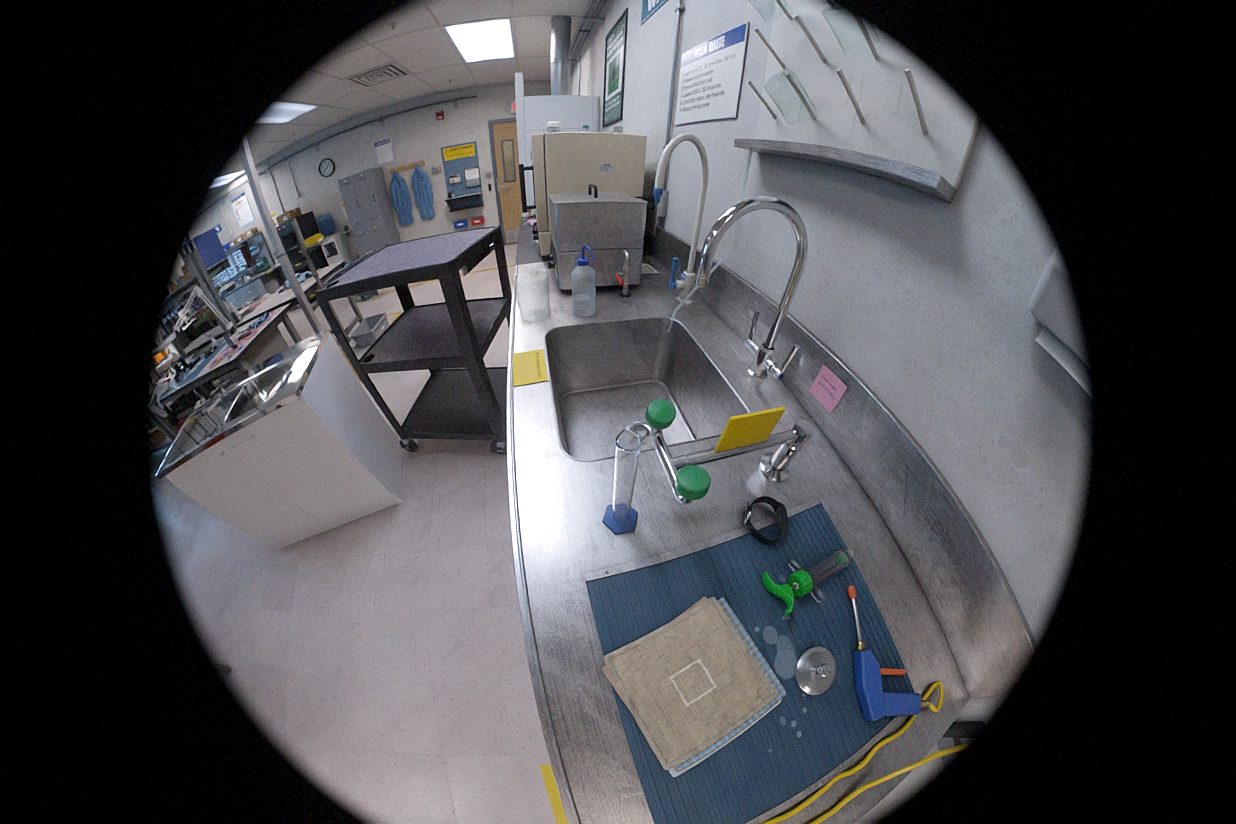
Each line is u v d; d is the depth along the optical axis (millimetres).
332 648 753
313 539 1070
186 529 770
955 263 230
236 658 493
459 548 1191
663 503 444
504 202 3884
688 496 296
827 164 369
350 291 758
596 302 886
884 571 352
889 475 402
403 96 1945
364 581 1002
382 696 688
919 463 341
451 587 1067
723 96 515
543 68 2105
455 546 1195
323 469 903
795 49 258
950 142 145
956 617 242
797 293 571
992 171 118
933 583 298
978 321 221
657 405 367
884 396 414
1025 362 165
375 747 529
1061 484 120
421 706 706
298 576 917
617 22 798
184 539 719
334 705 587
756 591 348
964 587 240
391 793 412
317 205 2611
